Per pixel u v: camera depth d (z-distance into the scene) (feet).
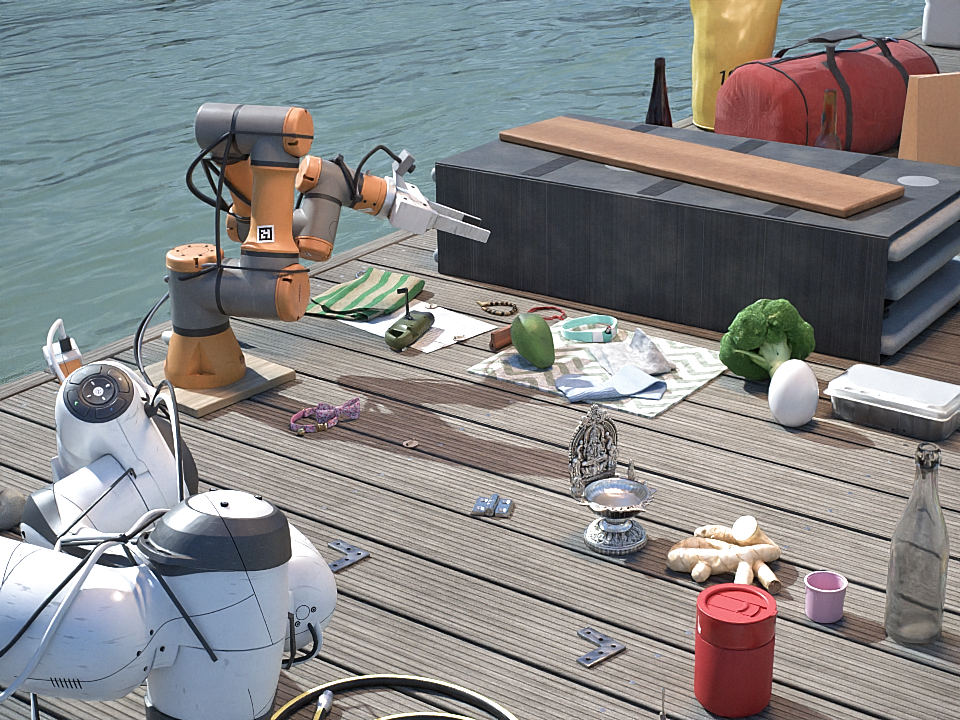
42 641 3.972
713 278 9.034
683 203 9.002
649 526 6.978
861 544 6.791
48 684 4.039
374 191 8.745
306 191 8.676
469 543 6.860
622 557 6.727
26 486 7.458
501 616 6.303
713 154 9.733
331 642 6.152
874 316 8.539
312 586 4.528
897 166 9.626
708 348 8.901
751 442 7.755
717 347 8.913
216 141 8.132
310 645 6.135
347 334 9.212
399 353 8.922
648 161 9.610
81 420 5.299
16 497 7.022
